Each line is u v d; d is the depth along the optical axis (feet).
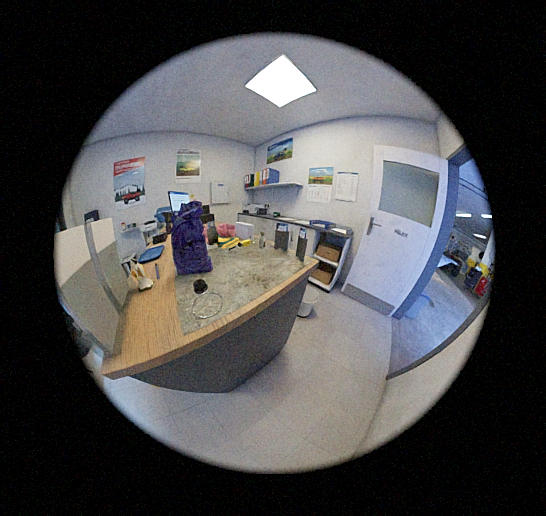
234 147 5.820
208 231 1.422
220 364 0.713
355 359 1.943
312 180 4.973
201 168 5.114
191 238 0.813
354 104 1.408
